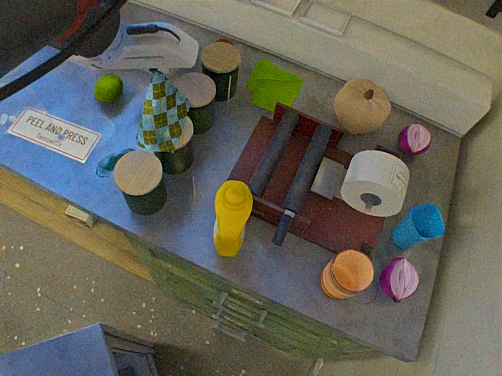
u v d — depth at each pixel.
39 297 1.429
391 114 0.881
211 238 0.698
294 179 0.696
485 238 0.666
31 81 0.207
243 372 1.402
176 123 0.659
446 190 0.805
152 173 0.628
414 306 0.682
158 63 0.506
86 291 1.466
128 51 0.472
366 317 0.664
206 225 0.708
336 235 0.716
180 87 0.714
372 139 0.841
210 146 0.784
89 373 0.677
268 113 0.839
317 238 0.709
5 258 1.478
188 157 0.717
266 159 0.696
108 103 0.804
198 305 1.273
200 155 0.772
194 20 0.924
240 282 0.668
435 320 0.716
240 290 0.737
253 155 0.772
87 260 1.521
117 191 0.717
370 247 0.707
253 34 0.888
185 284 1.010
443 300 0.721
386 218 0.757
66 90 0.808
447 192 0.803
